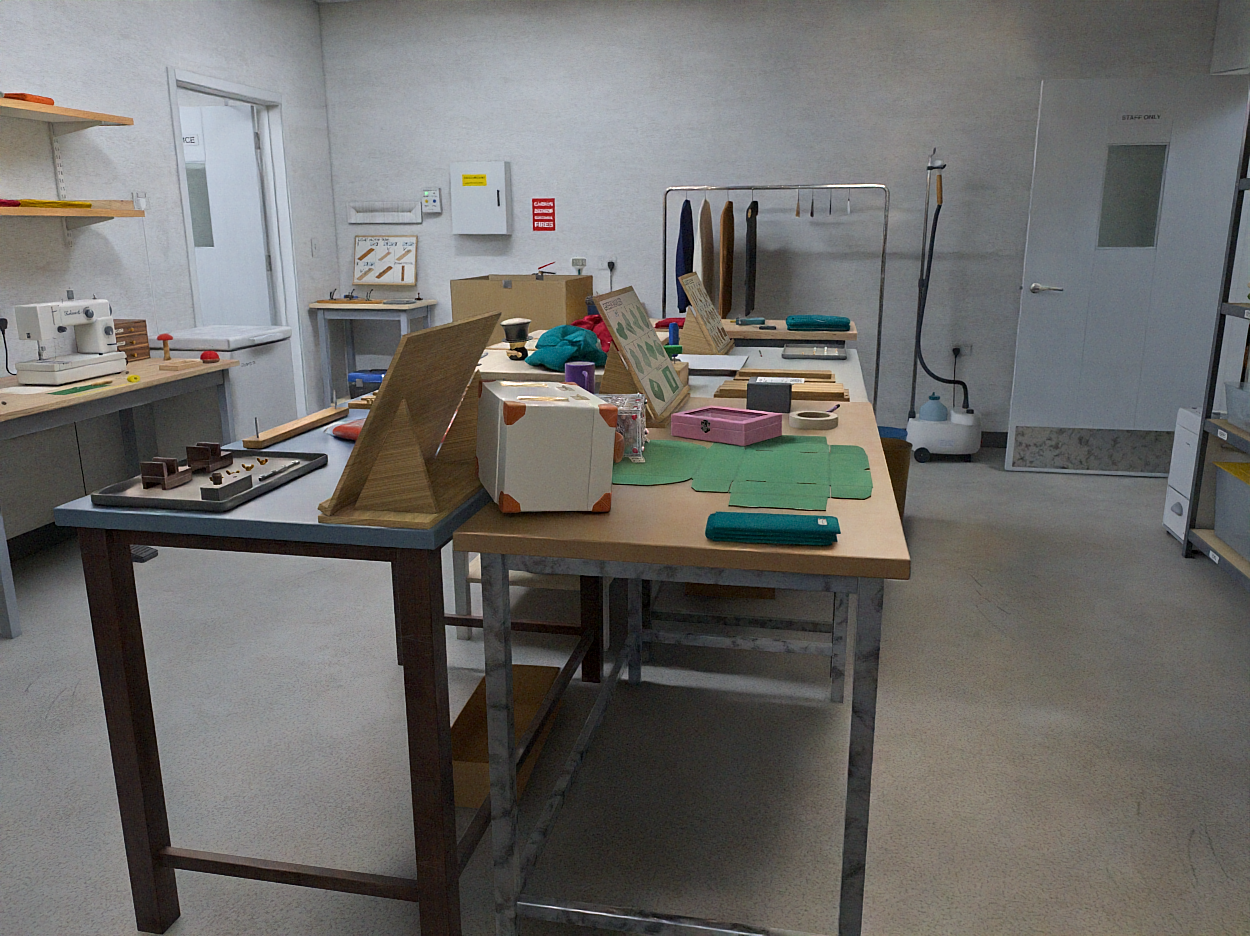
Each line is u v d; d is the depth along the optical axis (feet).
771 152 18.873
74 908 6.330
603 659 9.543
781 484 5.767
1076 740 8.347
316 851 6.899
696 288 12.270
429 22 19.569
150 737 5.888
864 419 7.751
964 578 12.195
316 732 8.529
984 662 9.846
